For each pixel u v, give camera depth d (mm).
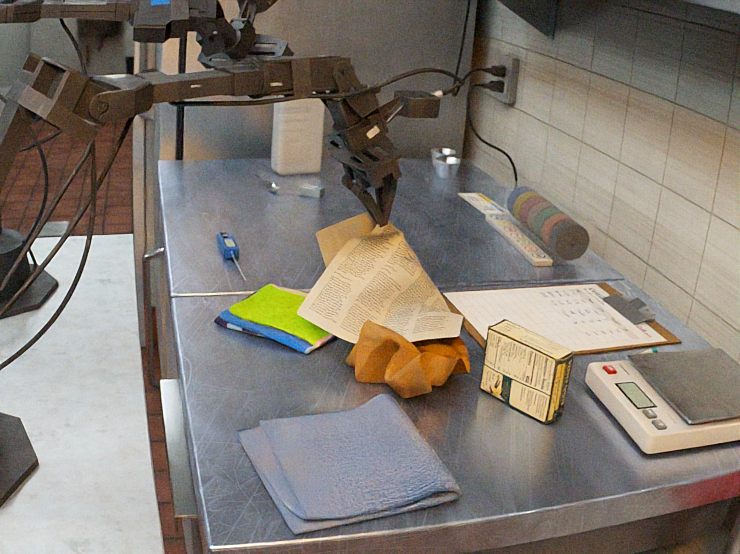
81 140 719
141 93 752
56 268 1275
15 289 1137
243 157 2028
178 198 1645
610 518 839
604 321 1233
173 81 793
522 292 1315
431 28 2017
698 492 868
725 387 975
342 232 1062
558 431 944
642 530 996
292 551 740
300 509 763
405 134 2114
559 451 905
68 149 5428
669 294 1395
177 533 2009
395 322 1063
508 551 939
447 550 791
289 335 1098
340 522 762
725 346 1241
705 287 1292
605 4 1529
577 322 1223
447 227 1594
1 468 767
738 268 1205
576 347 1145
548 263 1441
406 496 794
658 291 1428
